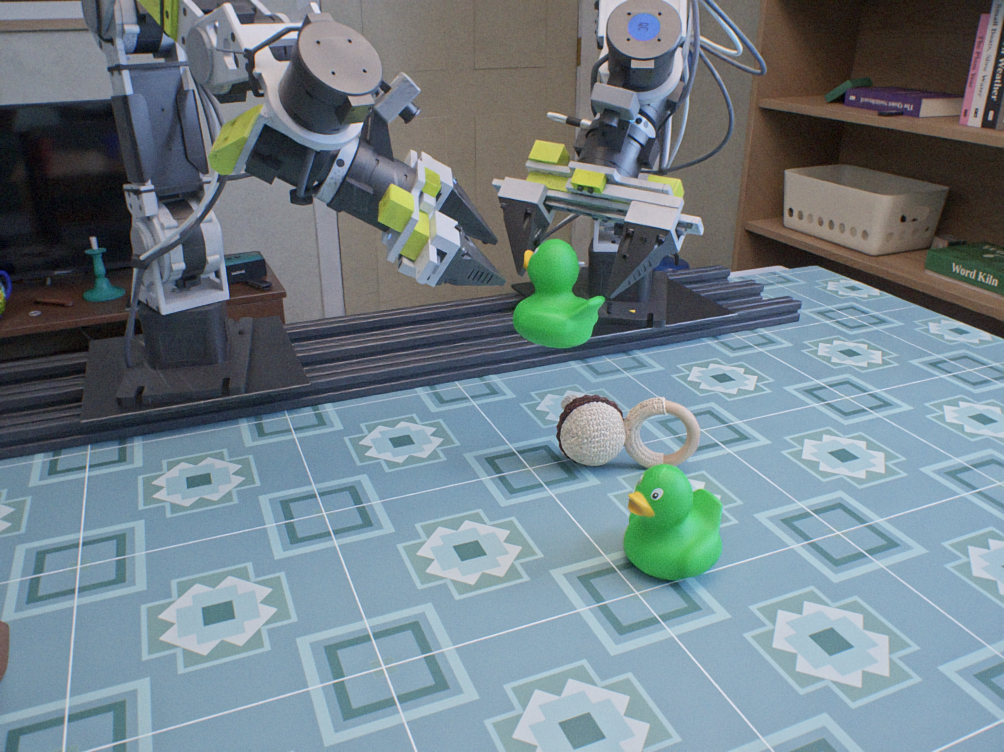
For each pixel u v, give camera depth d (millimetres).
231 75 595
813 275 1348
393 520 712
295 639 579
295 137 575
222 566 654
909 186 1765
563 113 2774
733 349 1061
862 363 1020
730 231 2429
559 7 2628
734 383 967
